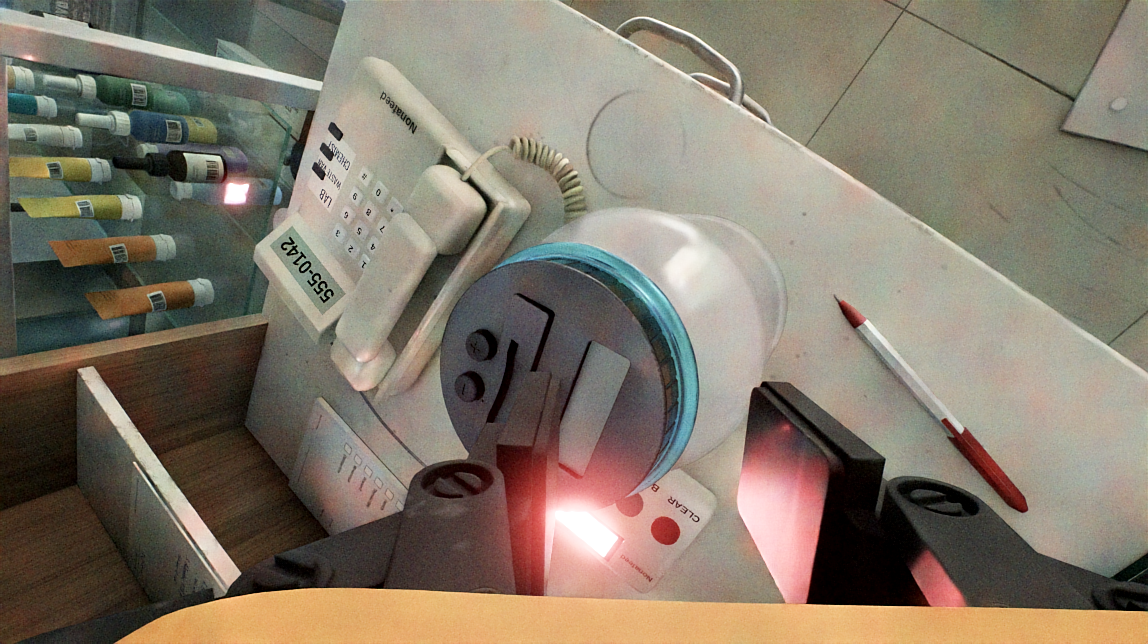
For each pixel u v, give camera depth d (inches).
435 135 13.42
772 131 10.75
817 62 34.69
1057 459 9.47
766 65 36.27
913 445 10.68
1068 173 29.49
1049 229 30.51
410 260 12.57
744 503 4.24
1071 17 27.87
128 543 16.57
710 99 11.20
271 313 21.05
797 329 11.36
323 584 2.01
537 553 2.95
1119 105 27.12
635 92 11.96
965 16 30.23
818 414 3.37
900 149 33.48
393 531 2.44
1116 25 26.72
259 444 23.90
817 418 3.29
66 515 17.48
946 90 31.55
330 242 16.27
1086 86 27.89
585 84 12.50
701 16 37.60
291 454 22.63
